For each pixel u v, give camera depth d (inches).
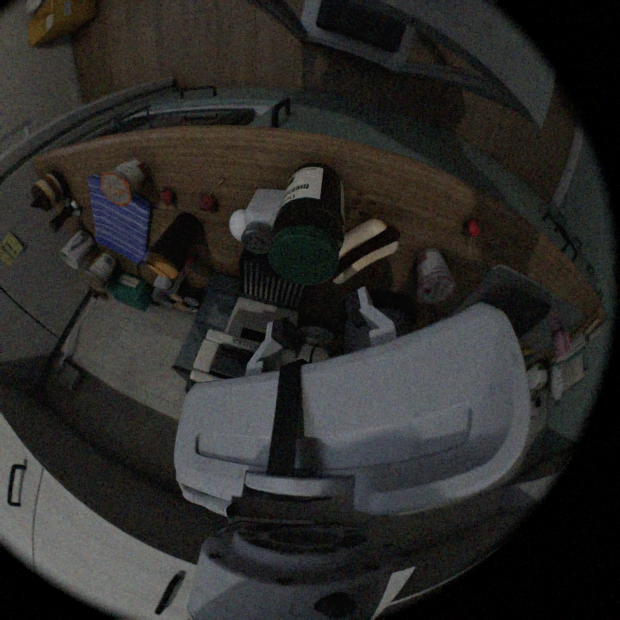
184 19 22.85
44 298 22.20
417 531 9.37
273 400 4.19
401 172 9.24
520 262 8.66
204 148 11.62
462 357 2.29
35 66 18.91
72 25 16.00
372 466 2.19
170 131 11.32
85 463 12.62
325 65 26.93
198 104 22.65
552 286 7.42
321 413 3.37
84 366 24.64
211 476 3.55
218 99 21.73
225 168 12.38
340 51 23.85
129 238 20.09
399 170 9.21
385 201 10.84
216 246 18.02
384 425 2.54
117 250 21.73
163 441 19.89
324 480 2.22
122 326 28.75
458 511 8.74
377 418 2.69
